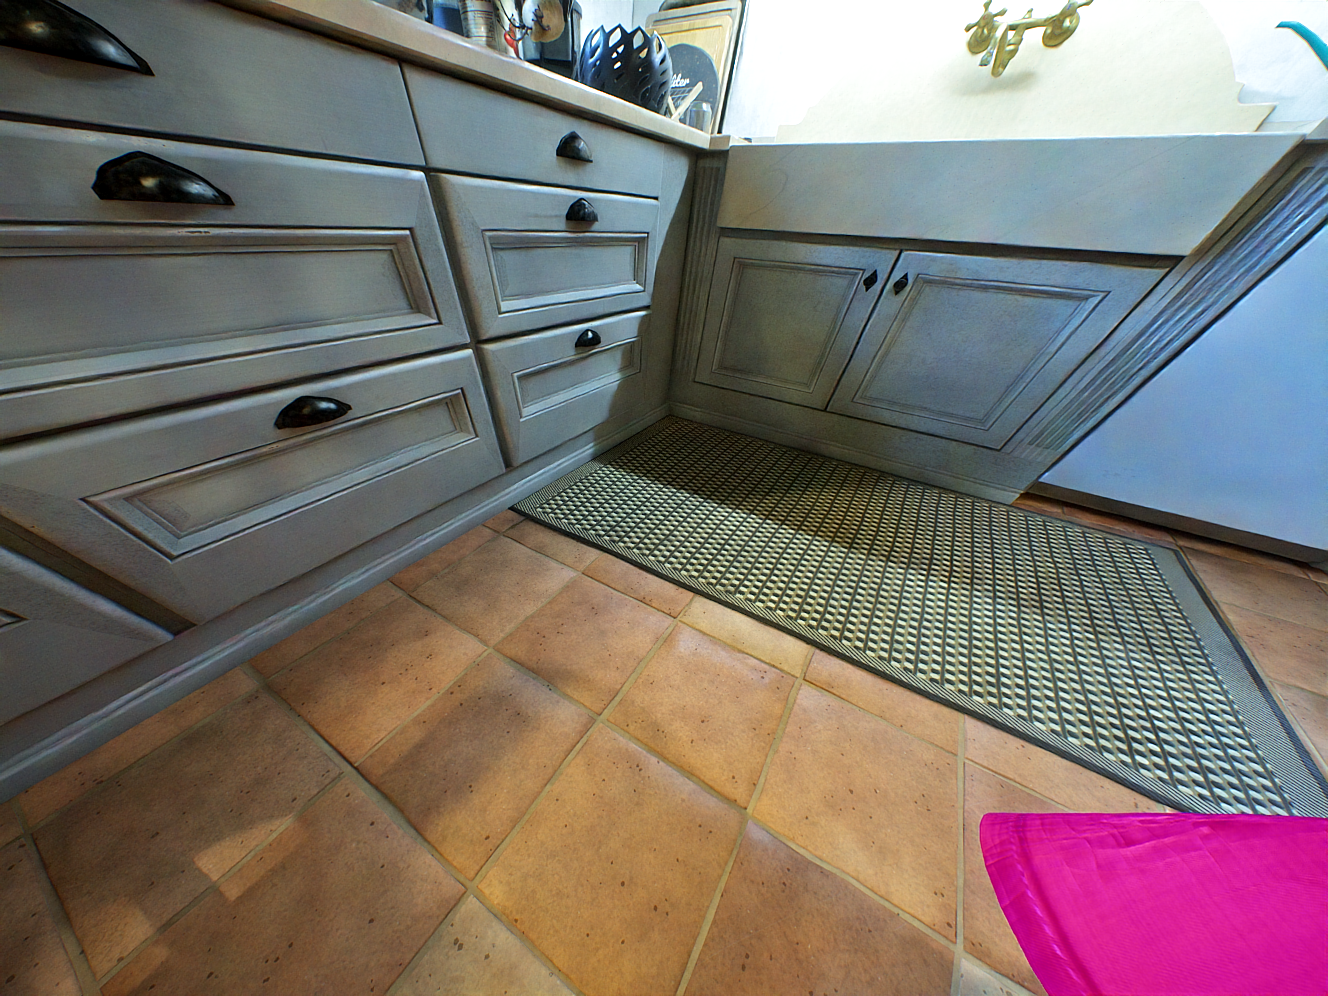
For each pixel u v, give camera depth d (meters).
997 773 0.543
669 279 1.090
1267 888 0.089
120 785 0.485
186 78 0.341
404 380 0.609
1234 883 0.093
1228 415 0.793
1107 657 0.698
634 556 0.849
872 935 0.411
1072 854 0.121
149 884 0.417
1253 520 0.873
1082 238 0.725
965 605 0.781
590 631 0.696
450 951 0.389
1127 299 0.760
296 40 0.379
